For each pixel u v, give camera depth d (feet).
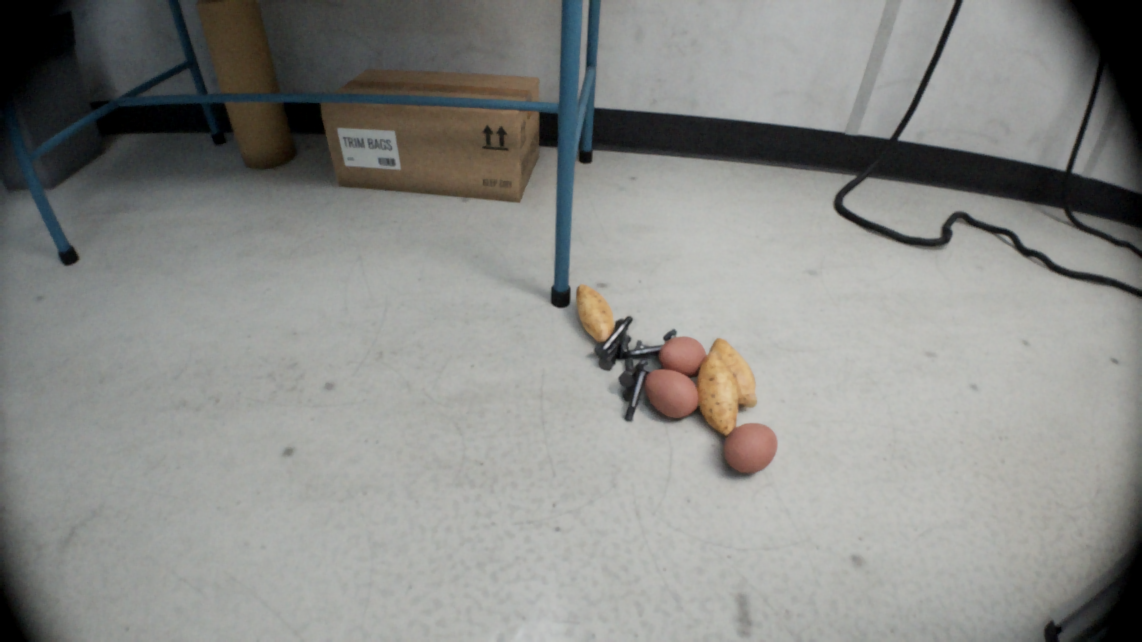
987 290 3.191
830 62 3.782
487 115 3.351
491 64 4.089
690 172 4.195
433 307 2.875
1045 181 4.089
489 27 3.902
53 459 2.051
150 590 1.699
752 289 3.086
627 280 3.111
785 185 4.102
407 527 1.946
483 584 1.803
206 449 2.150
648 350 2.567
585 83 3.409
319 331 2.707
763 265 3.271
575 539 1.936
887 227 3.548
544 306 2.911
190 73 4.304
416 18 3.899
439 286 3.012
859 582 1.827
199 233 3.373
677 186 4.008
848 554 1.907
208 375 2.456
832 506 2.057
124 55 4.202
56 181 3.921
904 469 2.188
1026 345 2.812
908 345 2.774
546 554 1.890
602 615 1.740
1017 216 3.998
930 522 2.002
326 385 2.441
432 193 3.788
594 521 1.990
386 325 2.757
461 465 2.151
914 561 1.882
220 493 2.004
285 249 3.246
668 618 1.737
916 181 4.279
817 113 4.051
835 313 2.950
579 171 4.139
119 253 3.198
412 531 1.936
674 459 2.205
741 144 4.292
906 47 3.620
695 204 3.811
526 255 3.268
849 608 1.758
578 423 2.327
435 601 1.753
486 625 1.704
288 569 1.803
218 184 3.885
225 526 1.904
